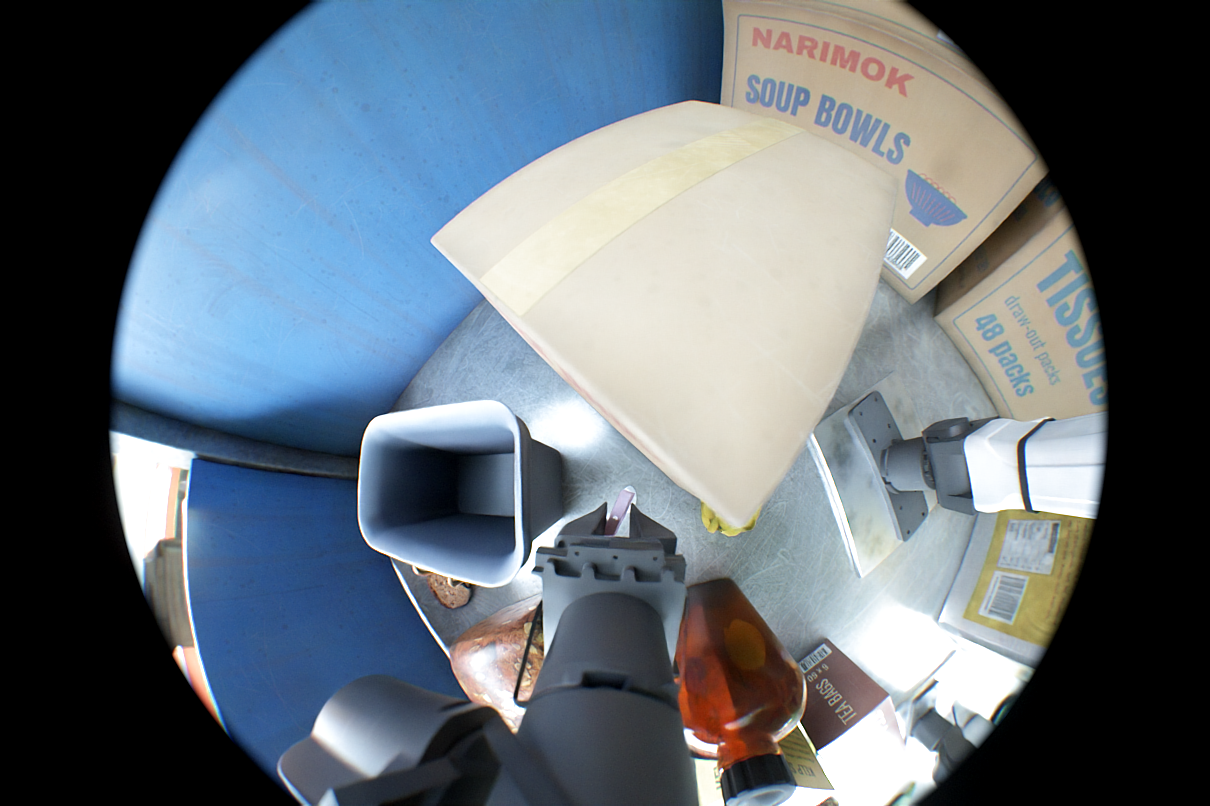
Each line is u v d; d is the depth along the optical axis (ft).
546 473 0.751
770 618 0.624
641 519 0.518
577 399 0.995
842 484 0.678
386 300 0.843
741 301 0.277
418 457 0.796
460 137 0.566
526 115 0.643
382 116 0.308
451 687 0.602
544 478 0.731
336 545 0.695
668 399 0.261
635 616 0.280
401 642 0.620
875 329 0.813
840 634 0.515
